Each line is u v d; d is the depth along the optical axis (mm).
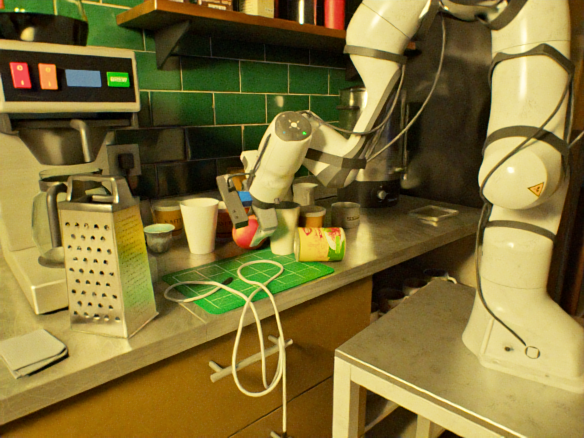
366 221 1264
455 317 887
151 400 645
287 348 829
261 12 1128
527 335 693
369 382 732
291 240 963
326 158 794
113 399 603
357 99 1348
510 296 705
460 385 670
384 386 712
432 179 1617
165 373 653
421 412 671
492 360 723
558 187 651
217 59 1240
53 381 530
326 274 858
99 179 594
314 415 933
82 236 651
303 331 851
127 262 616
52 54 618
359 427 1072
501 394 649
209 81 1237
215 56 1236
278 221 937
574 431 574
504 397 642
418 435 1189
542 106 619
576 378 670
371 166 1387
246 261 929
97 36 1017
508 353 716
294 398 877
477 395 646
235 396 762
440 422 651
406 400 686
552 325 684
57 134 680
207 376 709
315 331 877
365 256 967
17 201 813
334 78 1573
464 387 665
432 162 1604
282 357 731
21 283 752
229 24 1023
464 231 1223
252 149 1388
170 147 1197
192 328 655
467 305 941
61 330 647
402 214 1346
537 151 596
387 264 987
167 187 1215
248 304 732
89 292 620
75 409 568
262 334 776
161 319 680
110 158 1082
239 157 1361
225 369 683
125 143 1111
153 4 869
